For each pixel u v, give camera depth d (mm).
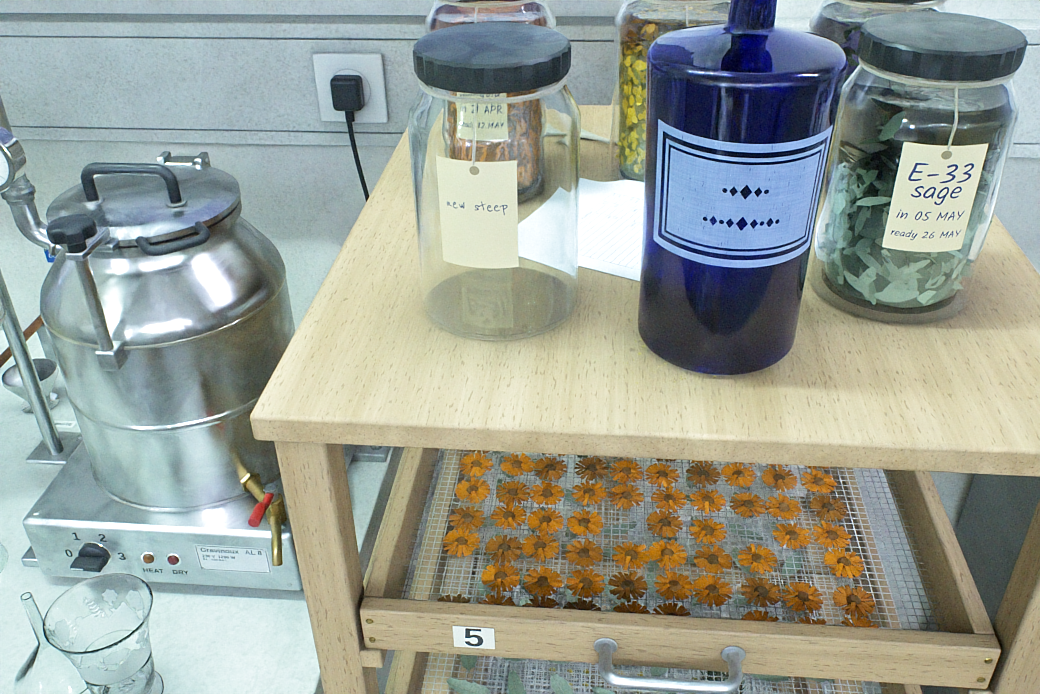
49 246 929
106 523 955
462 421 576
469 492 845
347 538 666
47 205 1346
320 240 1335
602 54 1114
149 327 856
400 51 1135
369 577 719
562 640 689
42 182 1327
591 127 991
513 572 764
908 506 818
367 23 1123
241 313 895
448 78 565
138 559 974
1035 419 567
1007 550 1278
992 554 1326
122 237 836
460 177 585
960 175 595
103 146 1288
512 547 788
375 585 711
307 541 652
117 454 937
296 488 627
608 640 682
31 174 1322
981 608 683
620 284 713
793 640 666
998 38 581
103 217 861
